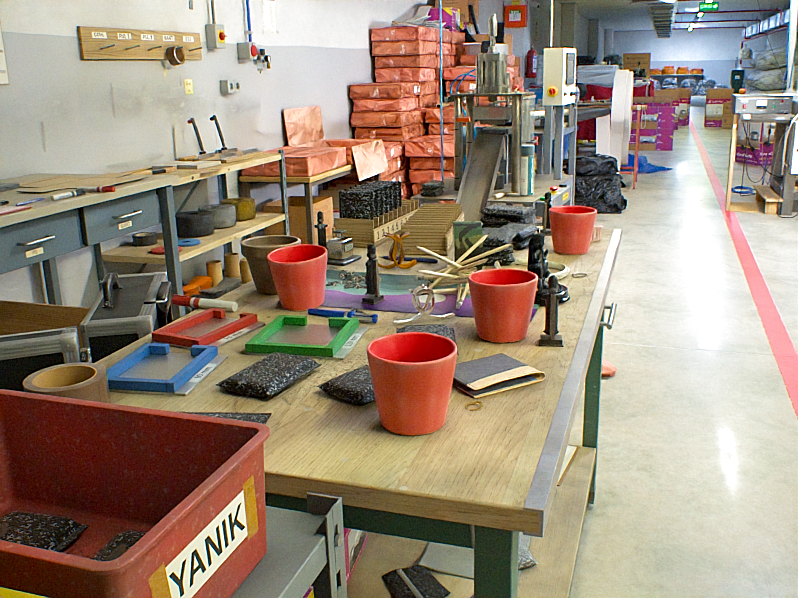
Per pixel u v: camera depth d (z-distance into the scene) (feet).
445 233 5.797
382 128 20.661
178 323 4.203
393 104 20.315
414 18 23.876
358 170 16.989
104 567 1.555
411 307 4.561
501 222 6.546
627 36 109.065
